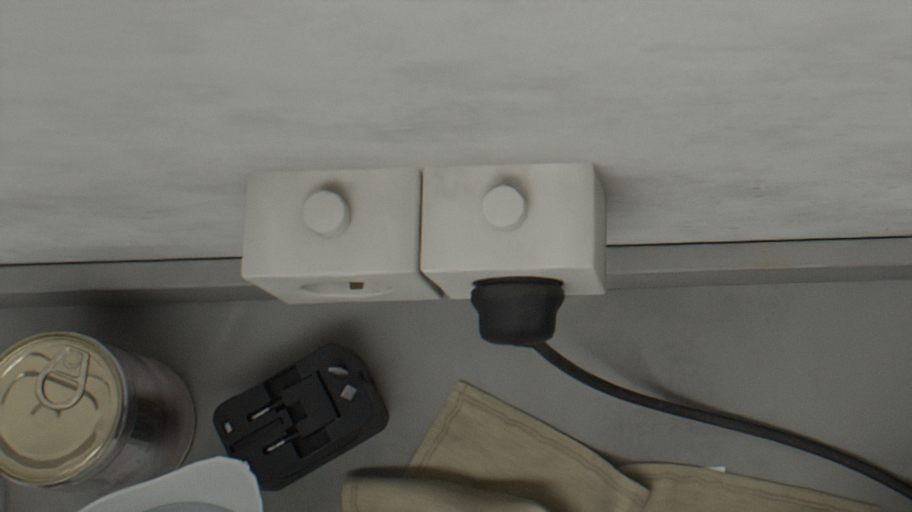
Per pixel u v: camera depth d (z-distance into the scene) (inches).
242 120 25.71
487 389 36.85
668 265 35.70
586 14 21.45
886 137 27.91
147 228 32.93
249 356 37.10
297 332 37.26
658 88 24.75
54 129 25.87
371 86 24.20
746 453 36.38
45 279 35.69
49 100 24.37
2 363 32.95
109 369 32.88
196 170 28.61
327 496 36.16
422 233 28.55
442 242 28.50
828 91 25.18
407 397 36.80
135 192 30.01
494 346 37.14
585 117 26.15
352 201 28.73
